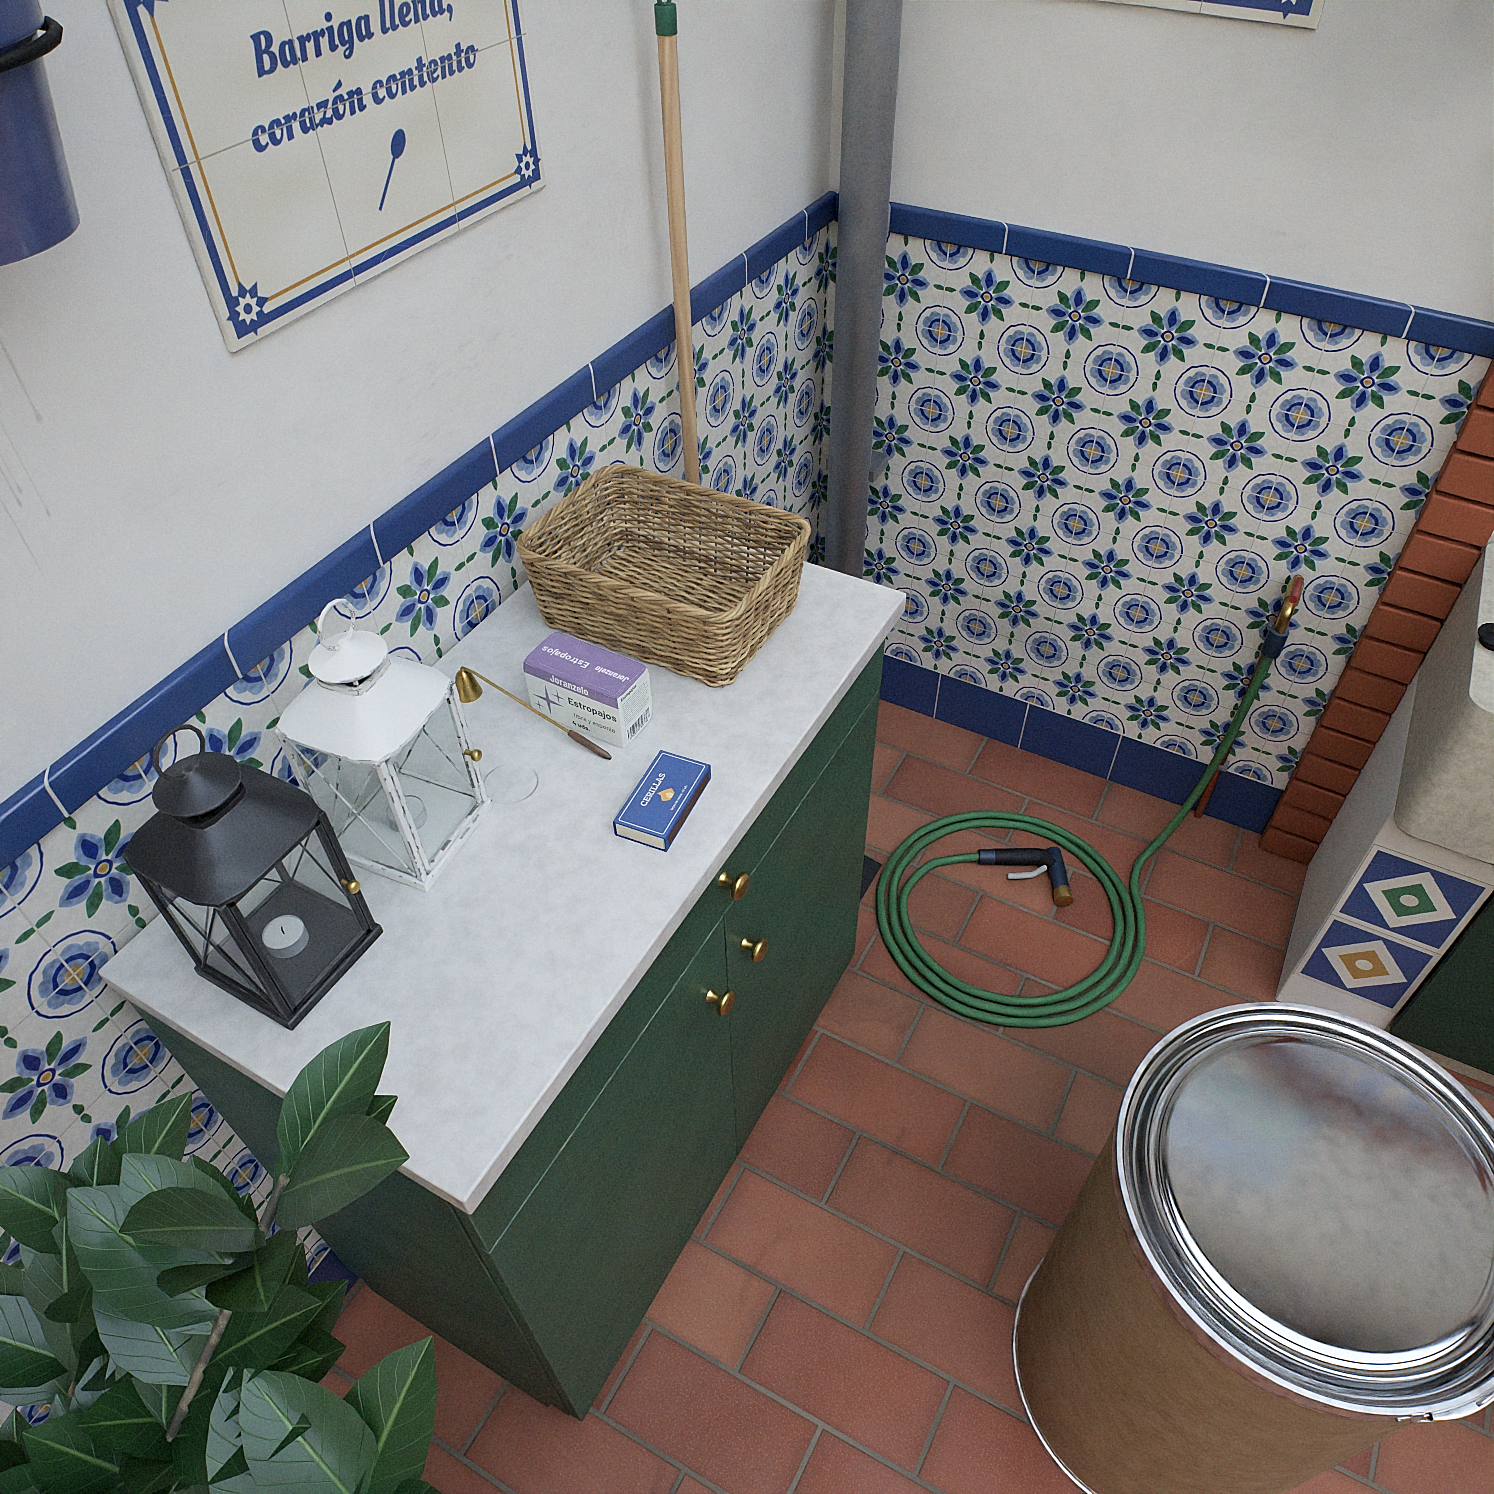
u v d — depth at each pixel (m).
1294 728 2.027
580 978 0.989
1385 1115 1.120
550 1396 1.410
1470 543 1.612
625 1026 1.082
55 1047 0.996
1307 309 1.550
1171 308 1.652
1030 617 2.163
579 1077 1.022
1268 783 2.137
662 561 1.413
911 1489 1.445
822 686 1.253
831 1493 1.443
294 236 0.929
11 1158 0.991
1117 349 1.734
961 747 2.409
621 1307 1.419
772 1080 1.732
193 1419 0.448
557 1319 1.207
